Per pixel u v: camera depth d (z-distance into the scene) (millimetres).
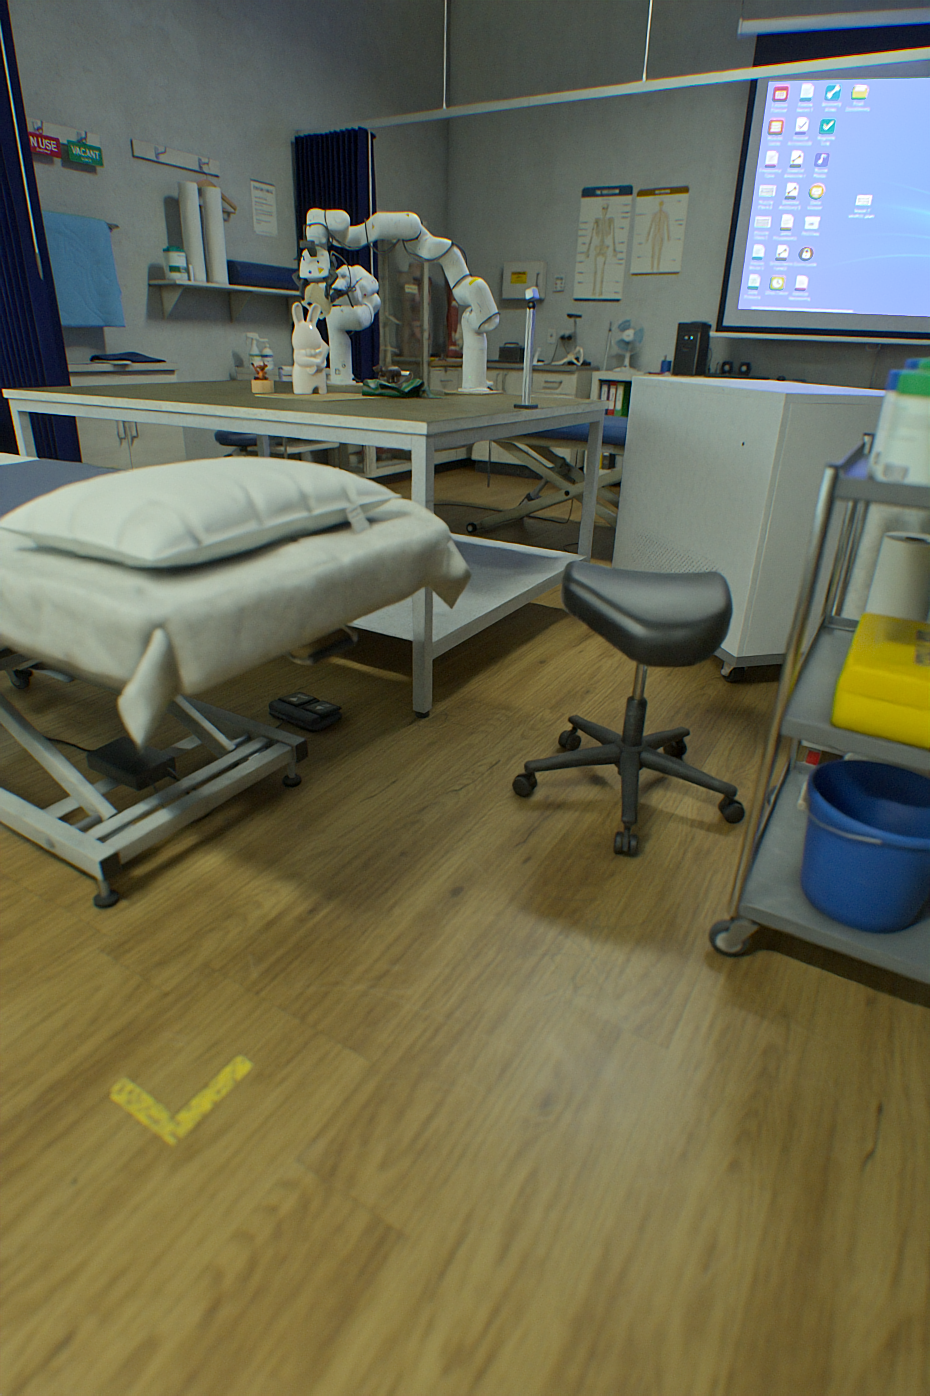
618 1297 865
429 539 1373
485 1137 1043
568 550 4101
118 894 1460
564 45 5383
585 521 3040
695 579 1624
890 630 1275
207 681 982
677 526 2657
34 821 1475
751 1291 872
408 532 1372
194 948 1354
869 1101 1106
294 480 1233
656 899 1513
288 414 2051
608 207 5626
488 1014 1240
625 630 1530
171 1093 1089
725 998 1282
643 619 1524
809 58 4365
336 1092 1100
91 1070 1118
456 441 2002
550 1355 811
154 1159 998
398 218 2634
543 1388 783
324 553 1185
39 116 3444
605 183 5578
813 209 4651
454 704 2308
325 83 4839
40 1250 889
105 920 1411
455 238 6326
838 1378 794
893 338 4772
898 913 1246
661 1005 1266
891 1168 1012
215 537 1075
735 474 2296
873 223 4573
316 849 1631
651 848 1668
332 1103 1084
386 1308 848
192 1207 943
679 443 2597
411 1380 787
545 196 5832
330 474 1314
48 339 3148
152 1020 1206
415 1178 988
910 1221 947
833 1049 1190
